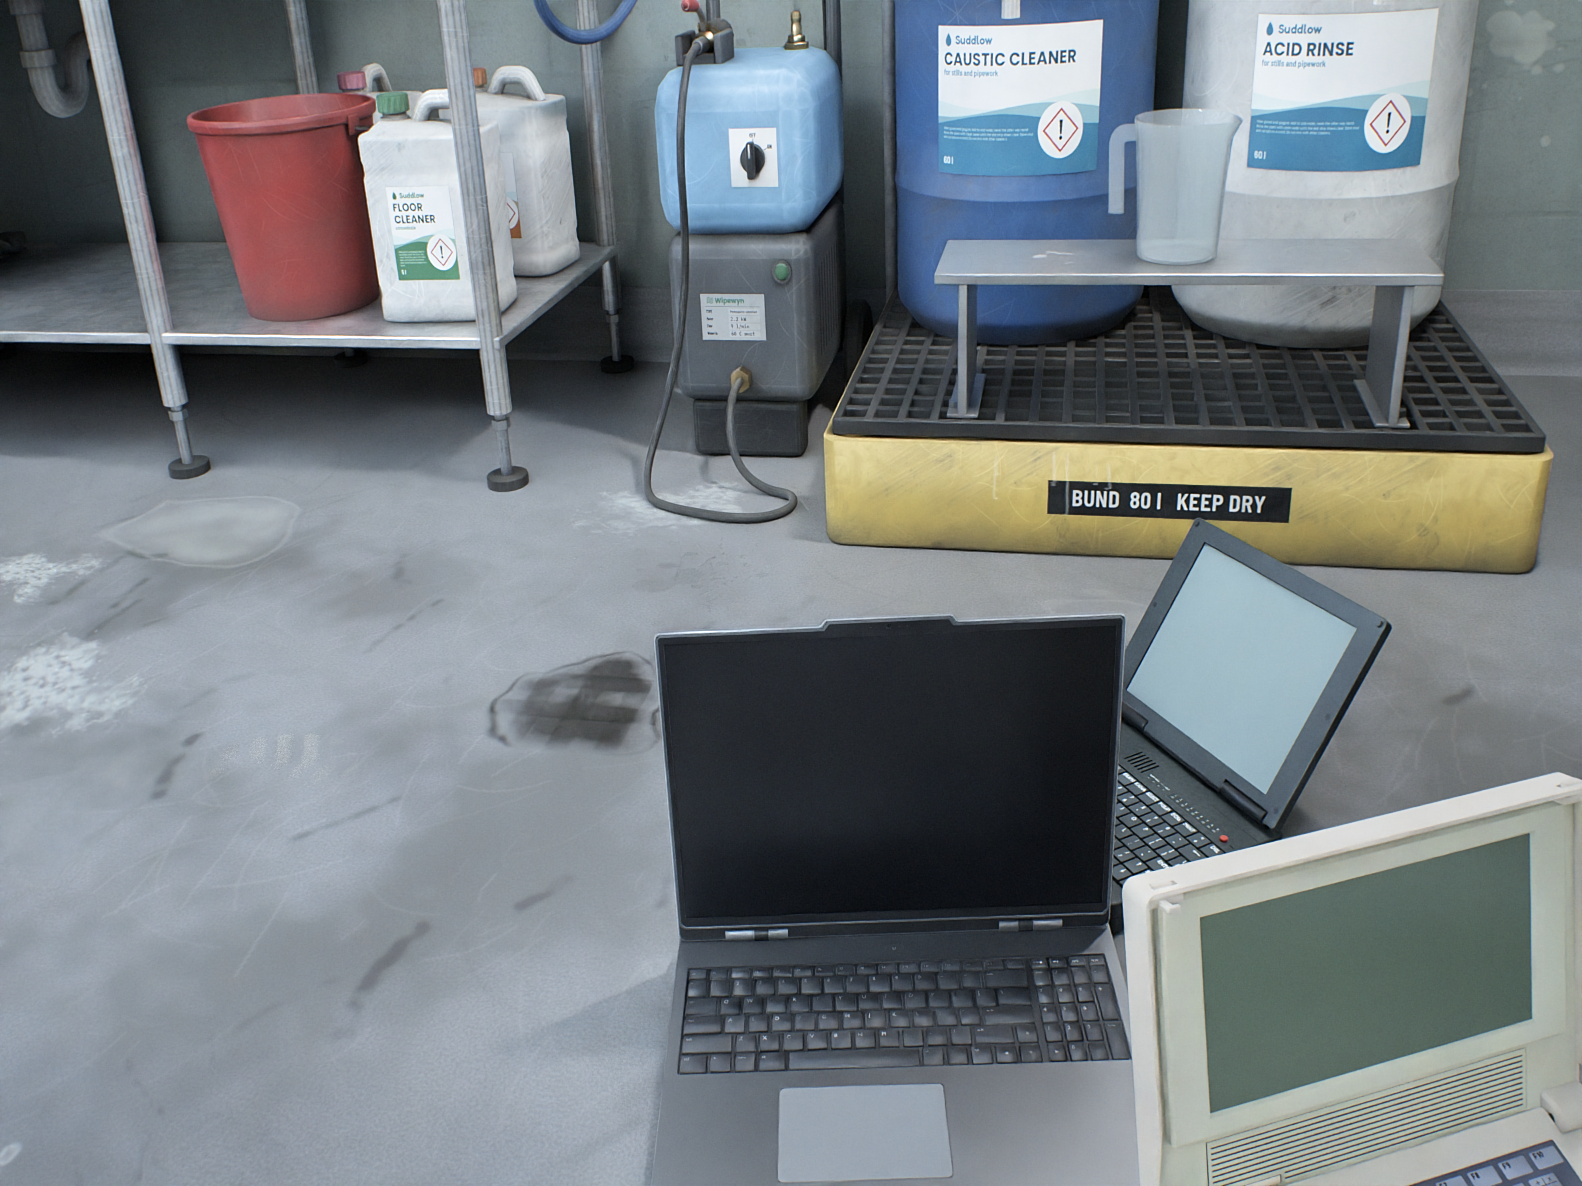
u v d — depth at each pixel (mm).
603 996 1108
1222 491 1694
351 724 1496
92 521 2038
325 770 1419
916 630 1015
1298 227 1855
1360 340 1914
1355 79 1772
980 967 1079
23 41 2353
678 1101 980
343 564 1860
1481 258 2233
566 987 1119
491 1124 998
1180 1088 812
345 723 1498
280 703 1543
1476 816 827
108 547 1951
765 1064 1006
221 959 1171
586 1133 987
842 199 2244
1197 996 807
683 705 1041
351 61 2512
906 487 1780
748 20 2339
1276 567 1281
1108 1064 989
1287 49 1789
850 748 1053
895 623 1013
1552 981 871
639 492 2029
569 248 2337
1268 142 1840
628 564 1814
